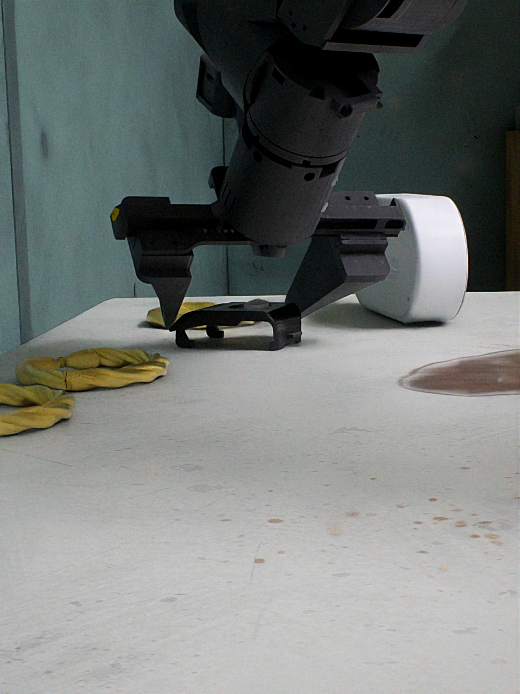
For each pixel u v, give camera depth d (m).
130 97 1.378
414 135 2.076
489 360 0.697
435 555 0.370
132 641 0.312
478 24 2.041
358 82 0.656
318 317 0.900
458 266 0.813
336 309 0.941
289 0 0.619
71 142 1.126
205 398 0.616
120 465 0.488
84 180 1.170
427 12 0.616
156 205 0.709
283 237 0.706
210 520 0.412
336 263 0.757
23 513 0.426
